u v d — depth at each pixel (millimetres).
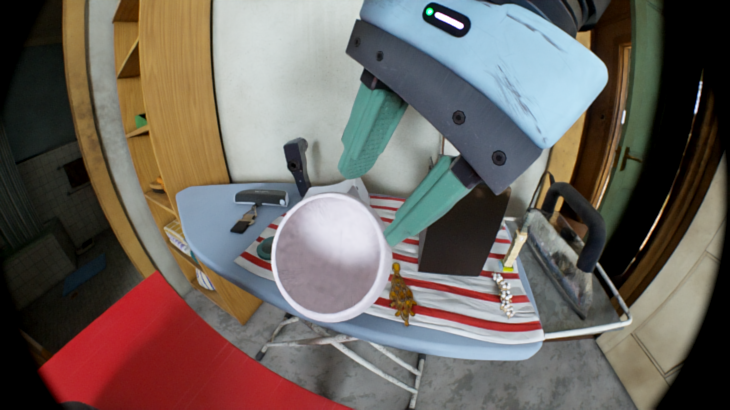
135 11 382
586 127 1438
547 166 404
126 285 924
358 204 201
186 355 127
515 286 221
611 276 813
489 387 550
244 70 599
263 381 125
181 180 596
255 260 298
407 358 777
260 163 745
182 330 152
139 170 714
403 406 557
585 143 1498
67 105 807
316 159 650
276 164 718
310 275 255
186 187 620
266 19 493
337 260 279
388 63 72
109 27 348
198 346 141
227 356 140
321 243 278
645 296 294
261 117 656
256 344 821
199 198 510
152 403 66
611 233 717
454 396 558
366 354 814
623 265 737
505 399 471
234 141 751
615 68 812
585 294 154
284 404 108
